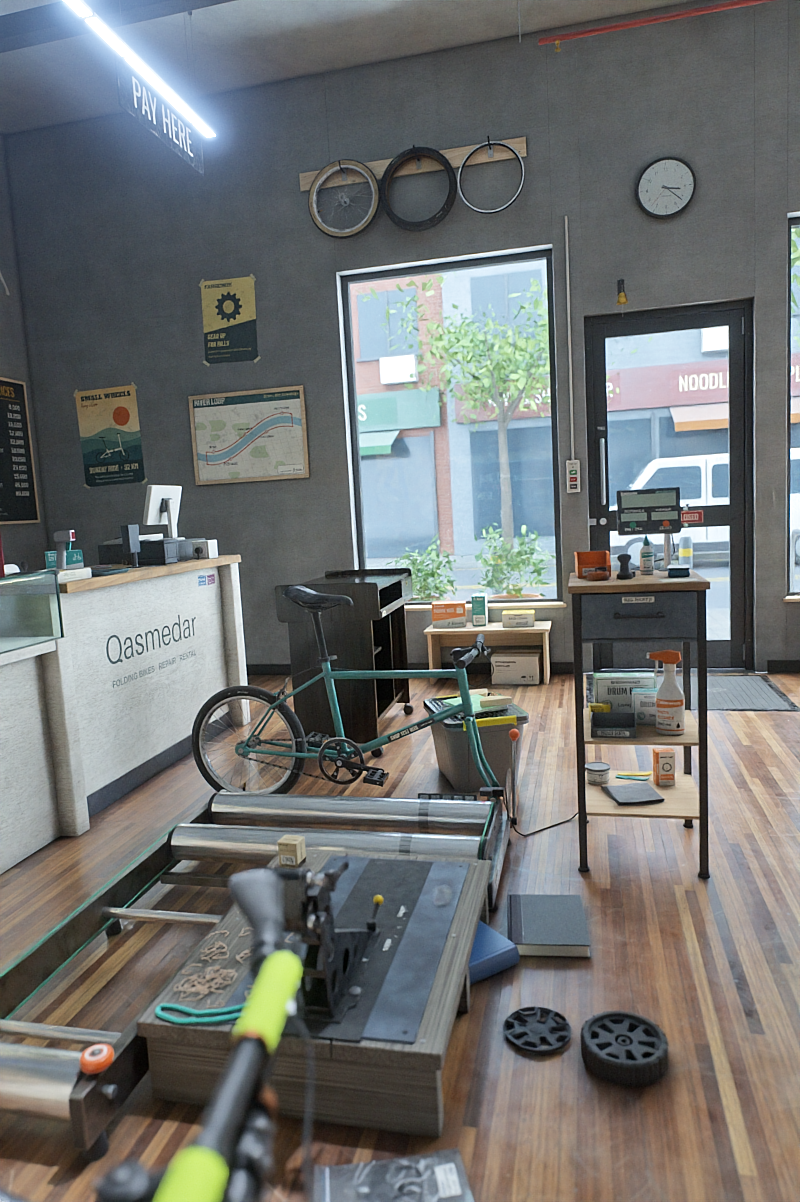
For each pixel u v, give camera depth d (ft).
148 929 7.350
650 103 15.366
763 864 7.951
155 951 6.967
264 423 17.997
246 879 2.905
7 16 11.883
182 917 6.897
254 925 2.693
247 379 17.985
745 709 13.534
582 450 16.494
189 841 8.103
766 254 15.239
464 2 14.643
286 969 2.349
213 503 18.572
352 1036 4.800
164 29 14.949
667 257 15.648
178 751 12.464
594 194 15.807
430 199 16.550
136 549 12.014
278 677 18.446
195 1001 5.266
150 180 17.909
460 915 6.180
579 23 15.473
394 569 14.269
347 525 17.884
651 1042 5.302
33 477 19.223
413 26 15.287
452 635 17.548
